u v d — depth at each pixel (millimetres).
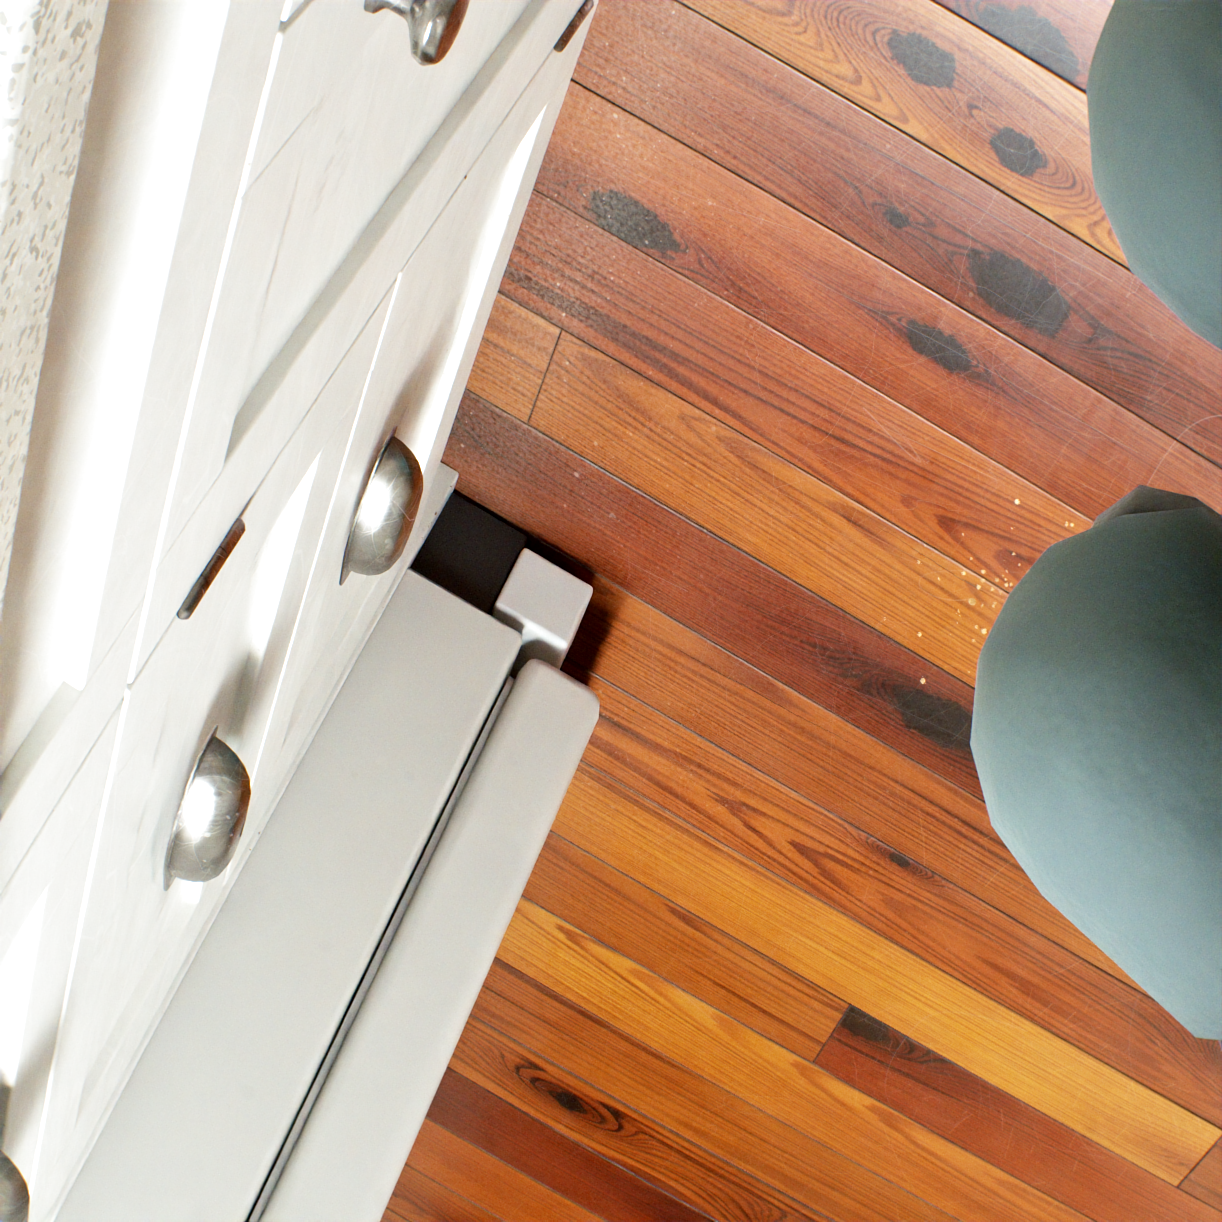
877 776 1650
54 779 744
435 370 1322
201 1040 1260
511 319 1523
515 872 1421
